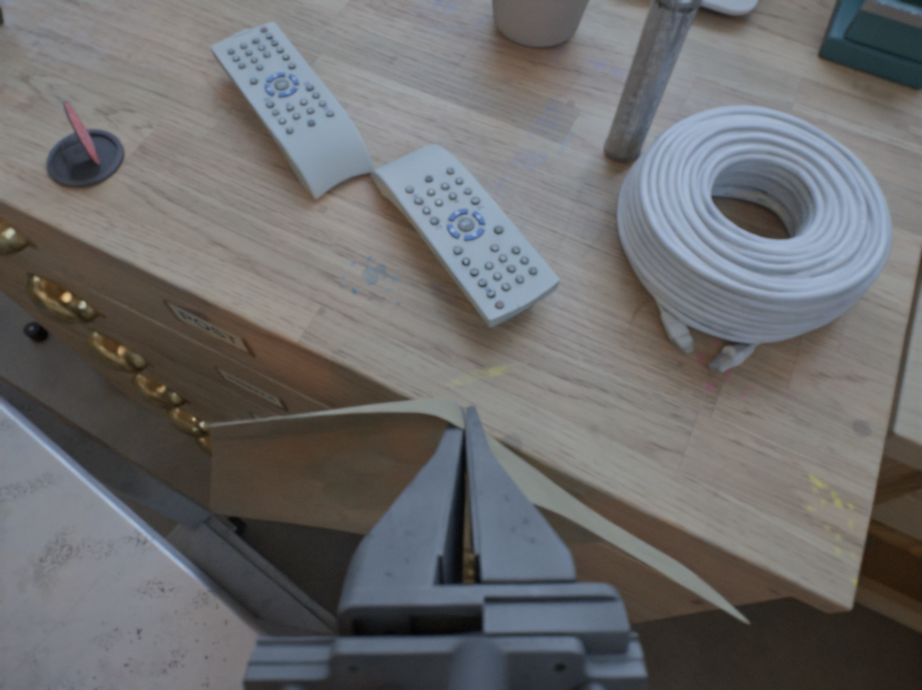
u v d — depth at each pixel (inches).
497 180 18.96
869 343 16.80
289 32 21.64
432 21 22.07
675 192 16.04
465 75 20.92
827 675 44.95
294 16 22.01
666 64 16.16
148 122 19.65
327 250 17.69
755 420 15.75
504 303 15.88
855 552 14.38
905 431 17.81
